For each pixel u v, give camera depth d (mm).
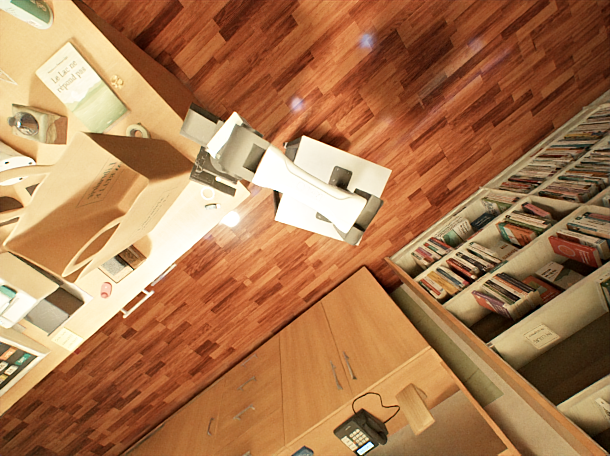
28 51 594
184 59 1388
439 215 1897
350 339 1424
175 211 758
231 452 1395
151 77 737
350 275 1980
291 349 1708
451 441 1103
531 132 1765
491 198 1719
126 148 457
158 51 1363
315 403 1267
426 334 1557
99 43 605
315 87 1511
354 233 396
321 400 1257
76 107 625
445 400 1228
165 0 1296
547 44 1585
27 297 685
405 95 1586
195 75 1419
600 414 824
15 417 2052
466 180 1828
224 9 1336
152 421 2242
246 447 1352
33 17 541
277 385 1542
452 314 1268
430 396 1210
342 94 1541
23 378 888
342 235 412
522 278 1330
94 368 1985
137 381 2077
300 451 1209
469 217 1819
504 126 1728
